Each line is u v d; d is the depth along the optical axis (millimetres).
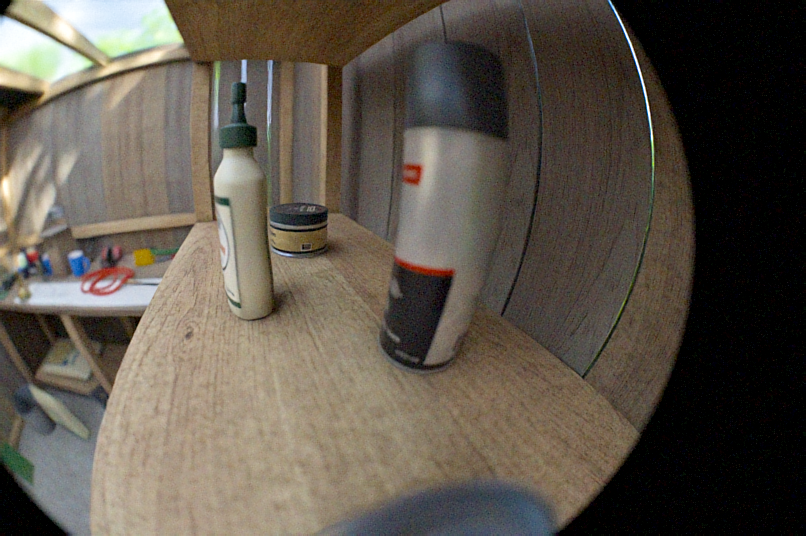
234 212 162
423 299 121
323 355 158
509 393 99
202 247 350
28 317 814
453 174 96
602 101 60
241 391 124
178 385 119
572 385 77
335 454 86
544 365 109
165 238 1202
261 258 181
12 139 544
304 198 1048
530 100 141
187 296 220
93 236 1042
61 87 625
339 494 64
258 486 66
